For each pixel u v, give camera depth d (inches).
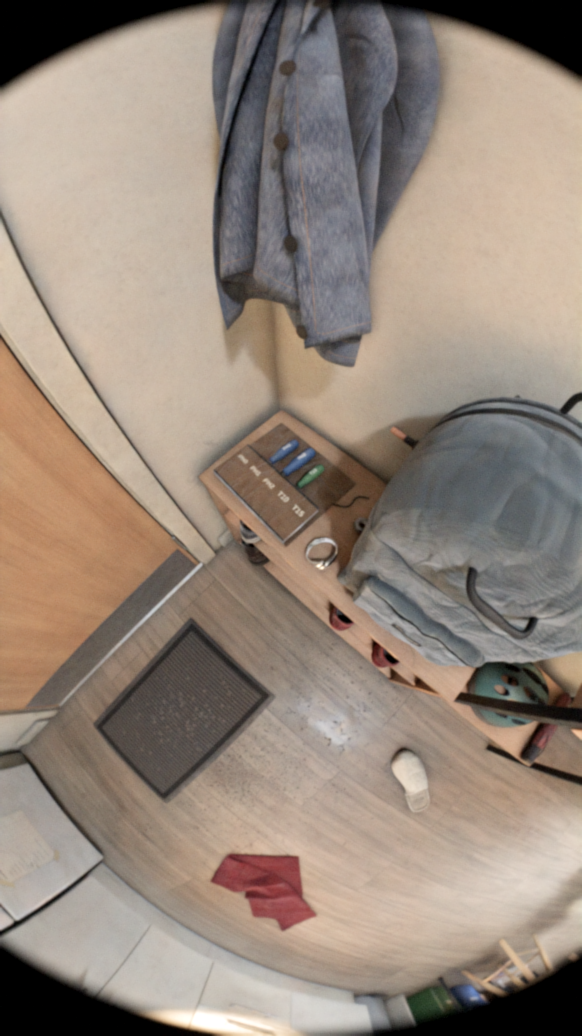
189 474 27.83
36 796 21.61
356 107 3.95
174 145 6.70
